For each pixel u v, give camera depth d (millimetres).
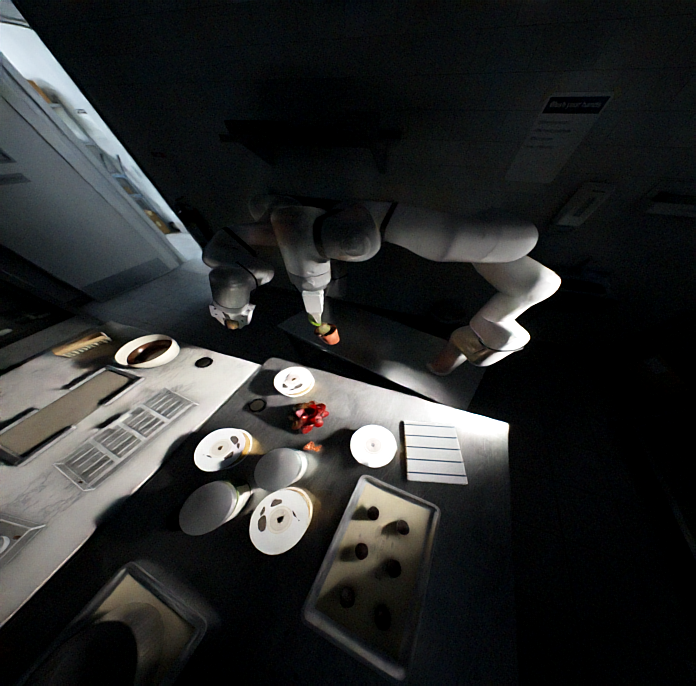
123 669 303
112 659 309
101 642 321
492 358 561
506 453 521
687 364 1284
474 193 1064
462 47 722
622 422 1402
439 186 1084
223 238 439
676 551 973
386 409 598
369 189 1197
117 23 931
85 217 1932
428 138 942
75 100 2462
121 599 350
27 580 365
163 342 737
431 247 324
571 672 751
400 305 1977
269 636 329
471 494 461
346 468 493
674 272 1092
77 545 396
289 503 416
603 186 849
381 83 847
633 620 833
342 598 342
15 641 322
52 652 290
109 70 1090
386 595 358
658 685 735
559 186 946
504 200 1051
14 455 493
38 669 283
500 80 756
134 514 429
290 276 349
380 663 310
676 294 1178
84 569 375
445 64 762
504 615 347
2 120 1448
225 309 475
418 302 1868
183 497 450
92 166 1925
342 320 1080
